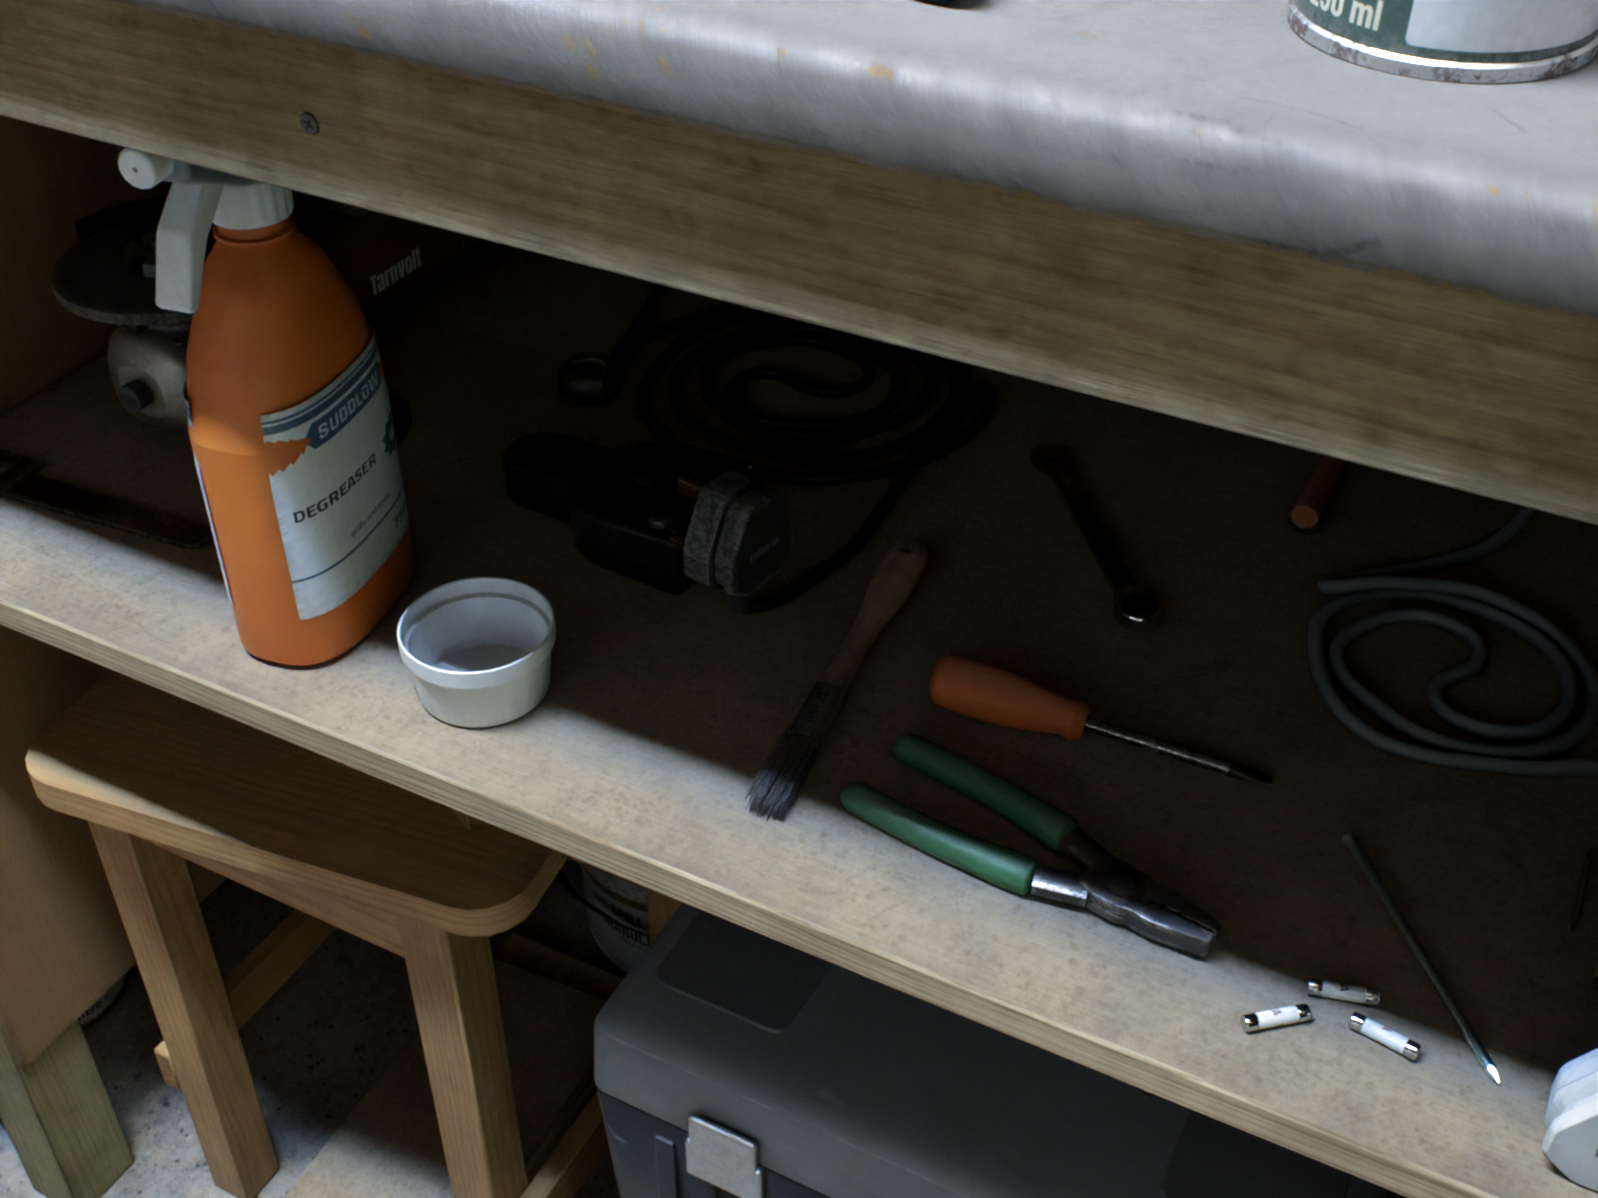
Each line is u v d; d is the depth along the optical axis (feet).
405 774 2.372
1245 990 2.053
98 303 2.736
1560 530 2.827
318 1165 3.957
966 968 2.076
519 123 1.598
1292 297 1.334
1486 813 2.297
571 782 2.329
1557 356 1.262
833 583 2.693
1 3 1.839
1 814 3.368
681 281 1.611
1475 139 1.228
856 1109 2.748
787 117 1.406
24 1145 3.889
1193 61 1.348
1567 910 2.160
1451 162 1.202
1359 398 1.354
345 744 2.402
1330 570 2.732
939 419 3.049
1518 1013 2.029
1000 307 1.463
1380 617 2.601
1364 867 2.197
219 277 2.222
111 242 2.911
